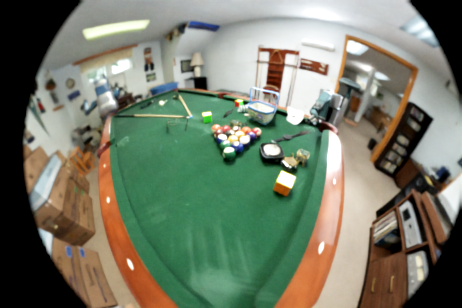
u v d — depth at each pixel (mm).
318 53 1465
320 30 1169
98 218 610
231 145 585
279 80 2198
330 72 1537
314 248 222
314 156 583
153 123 802
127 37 1097
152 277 130
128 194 330
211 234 289
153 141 614
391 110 3567
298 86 2053
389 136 1244
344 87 5138
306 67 1716
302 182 451
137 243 185
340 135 2452
